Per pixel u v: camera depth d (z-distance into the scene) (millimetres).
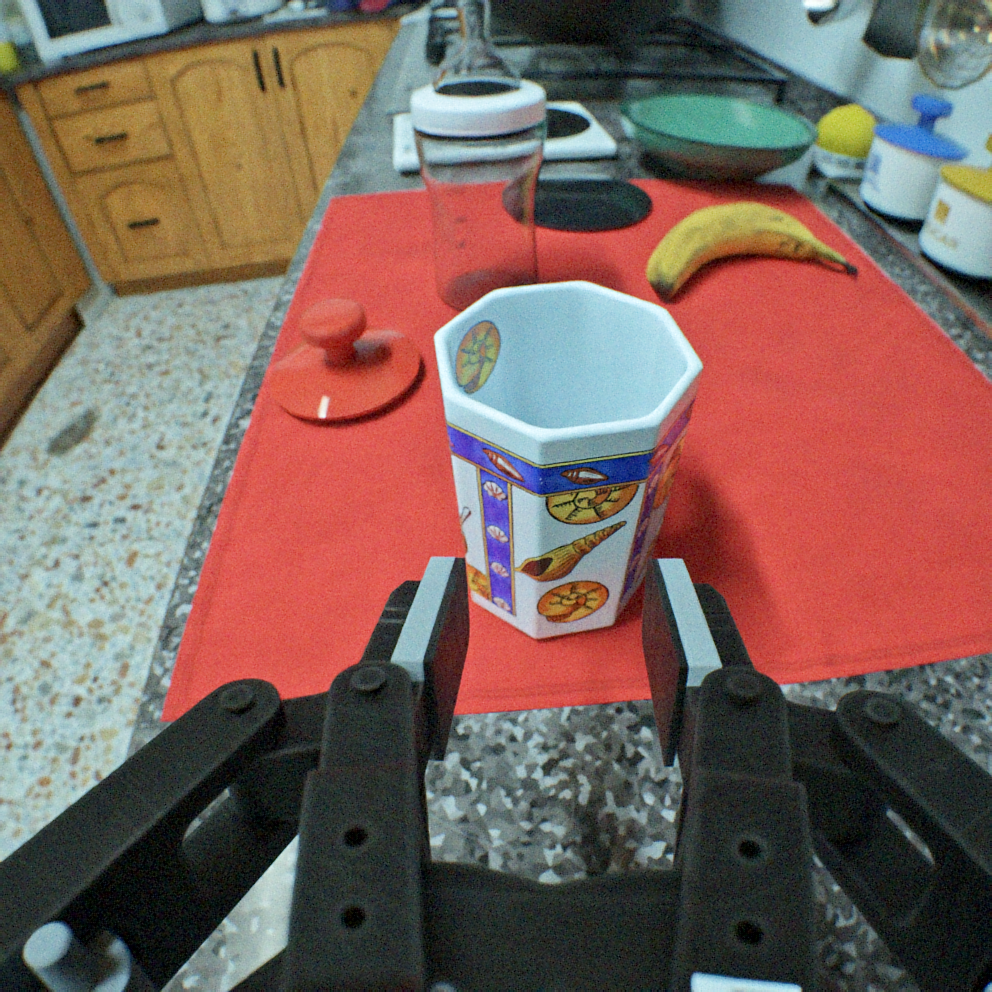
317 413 293
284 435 296
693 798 61
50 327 1848
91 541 1405
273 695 84
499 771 188
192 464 1575
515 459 152
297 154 1859
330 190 518
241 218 2006
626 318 186
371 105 723
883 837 77
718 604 111
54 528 1436
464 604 126
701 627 98
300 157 1867
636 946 51
